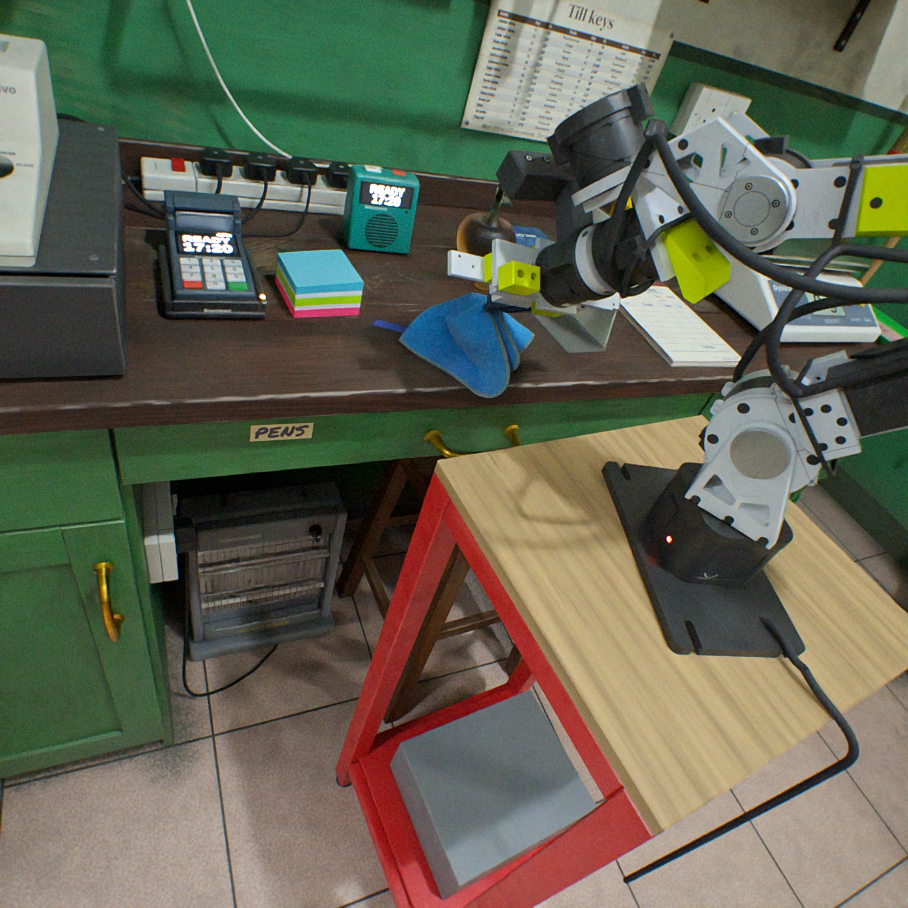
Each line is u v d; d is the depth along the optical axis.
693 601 0.500
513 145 0.998
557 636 0.454
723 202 0.376
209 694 1.164
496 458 0.589
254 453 0.628
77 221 0.509
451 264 0.499
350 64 0.826
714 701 0.445
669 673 0.454
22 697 0.798
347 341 0.649
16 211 0.450
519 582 0.483
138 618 0.754
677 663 0.462
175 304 0.587
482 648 1.394
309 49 0.795
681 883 1.121
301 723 1.173
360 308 0.705
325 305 0.663
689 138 0.373
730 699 0.449
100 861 0.937
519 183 0.467
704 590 0.512
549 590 0.485
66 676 0.800
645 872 0.677
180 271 0.611
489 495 0.548
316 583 1.233
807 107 1.157
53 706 0.840
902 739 1.486
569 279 0.488
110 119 0.769
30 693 0.798
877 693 1.577
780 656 0.492
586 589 0.495
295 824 1.044
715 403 0.460
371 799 0.981
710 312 0.965
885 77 1.172
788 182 0.355
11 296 0.436
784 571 0.570
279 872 0.986
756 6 0.973
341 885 0.994
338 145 0.897
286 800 1.068
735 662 0.476
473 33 0.853
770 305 0.897
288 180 0.839
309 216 0.857
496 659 1.382
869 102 1.203
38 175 0.487
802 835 1.244
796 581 0.564
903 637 0.544
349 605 1.392
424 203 0.997
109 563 0.663
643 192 0.411
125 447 0.563
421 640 1.043
